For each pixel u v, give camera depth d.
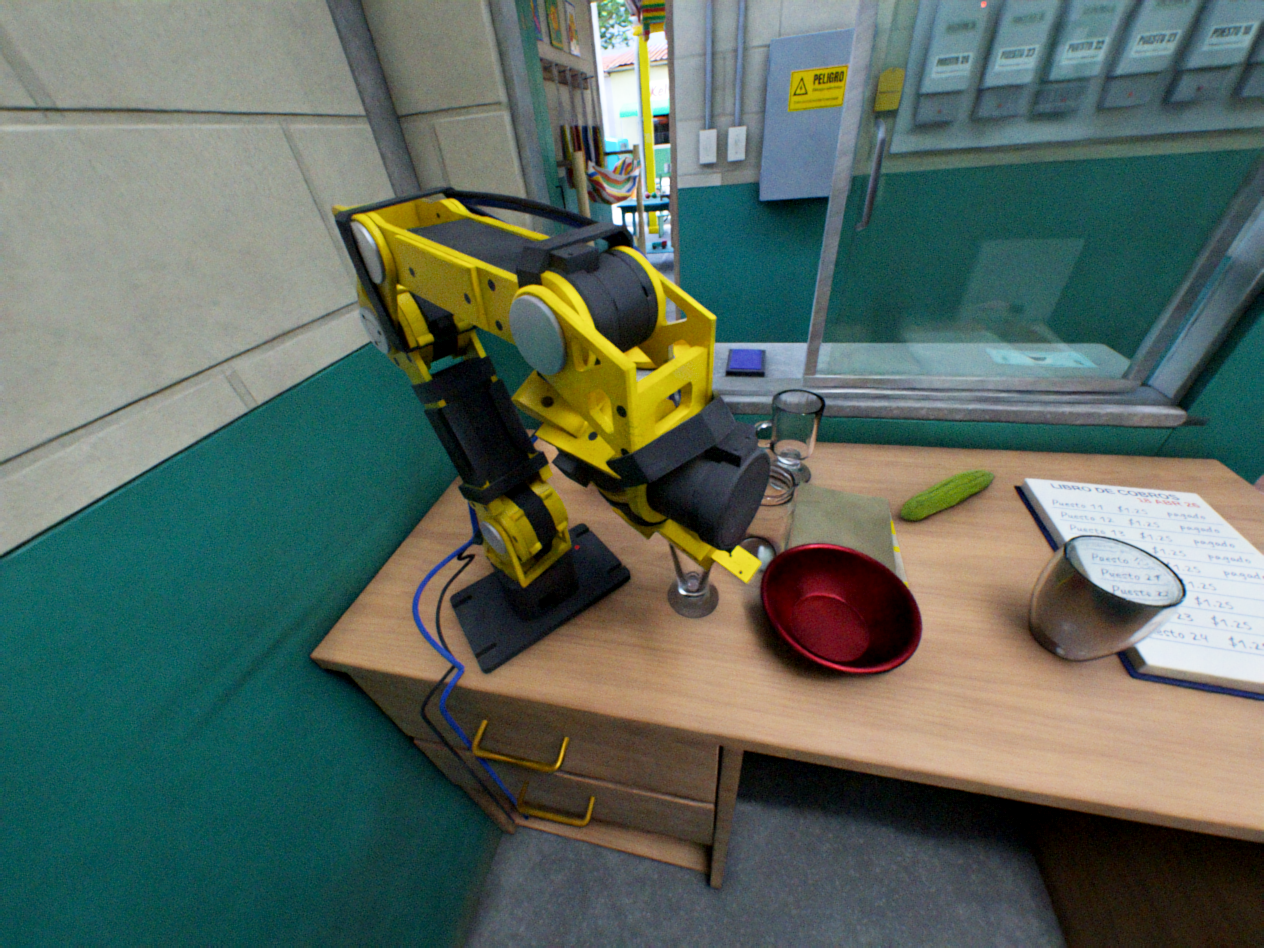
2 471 0.295
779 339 2.292
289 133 0.473
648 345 0.274
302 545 0.515
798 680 0.455
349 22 0.536
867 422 0.753
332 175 0.527
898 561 0.563
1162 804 0.348
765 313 2.227
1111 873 0.751
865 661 0.456
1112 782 0.363
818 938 0.870
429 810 0.772
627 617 0.533
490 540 0.465
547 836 1.040
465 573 0.611
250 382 0.449
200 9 0.388
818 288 0.670
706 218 2.023
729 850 0.992
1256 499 0.594
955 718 0.413
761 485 0.254
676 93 1.773
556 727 0.508
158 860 0.390
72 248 0.321
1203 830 0.349
